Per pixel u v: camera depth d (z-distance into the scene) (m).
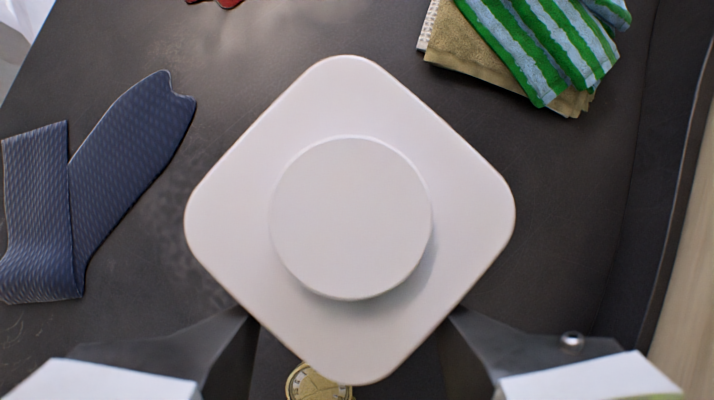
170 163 0.270
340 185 0.096
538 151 0.274
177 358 0.071
